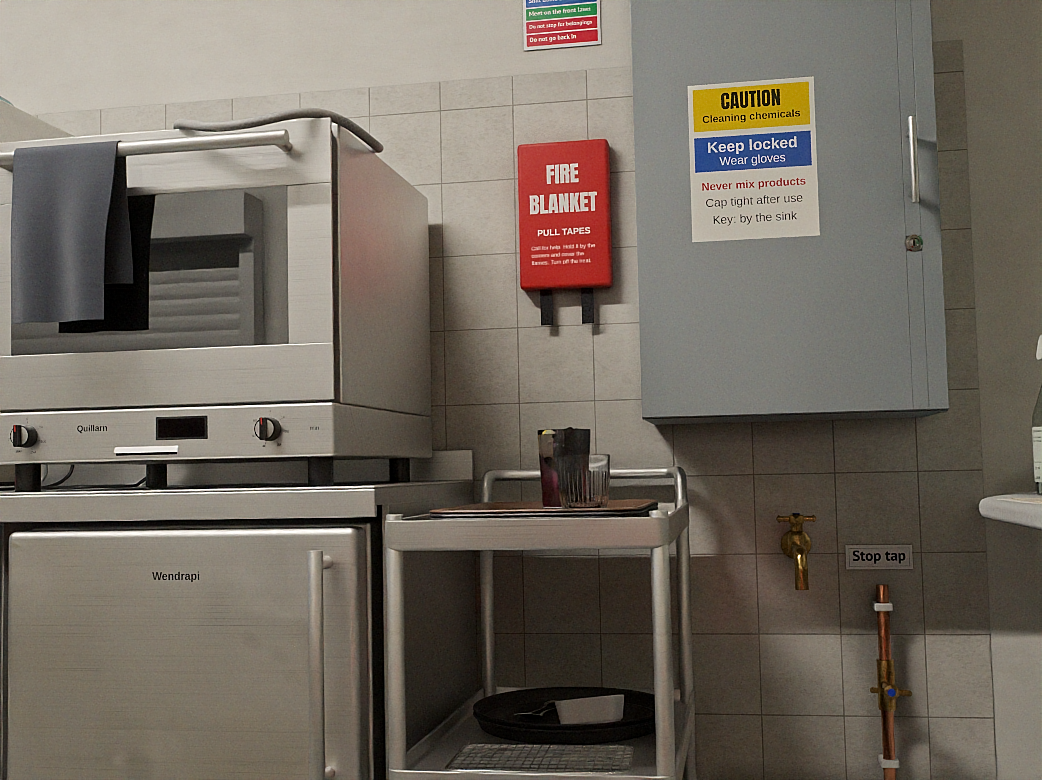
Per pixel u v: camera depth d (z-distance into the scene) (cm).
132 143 181.3
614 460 234.3
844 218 200.2
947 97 227.2
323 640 169.1
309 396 180.1
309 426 179.8
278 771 174.2
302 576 175.4
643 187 206.6
